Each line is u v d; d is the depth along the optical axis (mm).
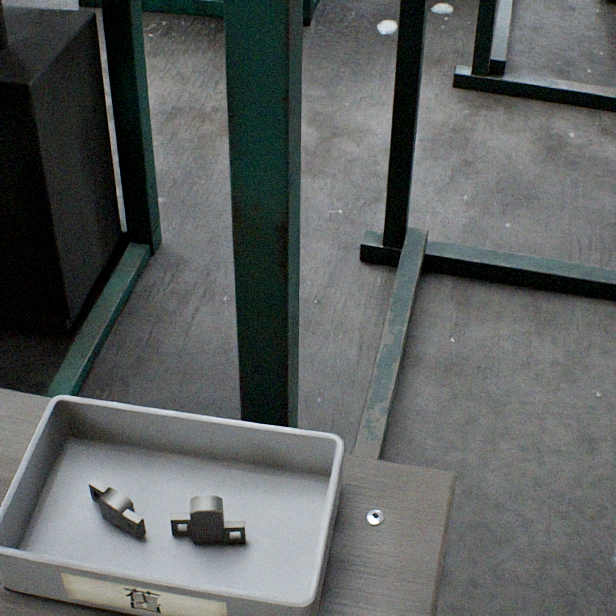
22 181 1440
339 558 402
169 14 2601
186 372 1605
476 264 1764
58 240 1514
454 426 1524
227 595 355
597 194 1994
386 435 1509
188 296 1743
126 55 1549
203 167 2045
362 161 2067
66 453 437
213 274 1788
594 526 1380
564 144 2135
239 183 643
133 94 1596
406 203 1716
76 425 436
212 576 391
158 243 1835
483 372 1611
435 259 1778
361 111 2220
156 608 370
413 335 1675
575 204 1966
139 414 423
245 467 432
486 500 1417
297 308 746
